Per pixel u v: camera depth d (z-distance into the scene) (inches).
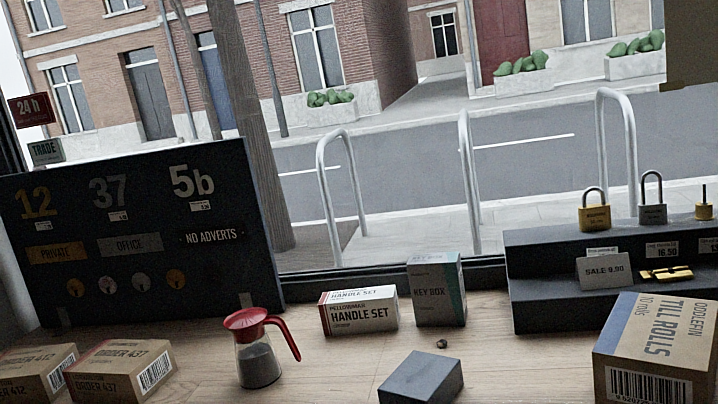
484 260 46.85
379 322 43.01
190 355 45.13
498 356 36.83
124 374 38.33
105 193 49.84
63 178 50.51
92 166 49.43
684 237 38.30
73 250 52.54
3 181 52.12
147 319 53.27
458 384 33.69
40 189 51.29
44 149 53.75
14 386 41.20
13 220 53.26
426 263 40.93
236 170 46.44
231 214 47.80
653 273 37.52
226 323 38.36
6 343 56.81
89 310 54.53
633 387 28.62
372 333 43.16
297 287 51.04
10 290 55.16
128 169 48.71
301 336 44.85
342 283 49.89
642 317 31.79
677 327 30.14
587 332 37.64
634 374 28.37
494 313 42.68
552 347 36.67
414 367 33.93
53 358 42.95
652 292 36.02
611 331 30.99
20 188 51.93
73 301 54.64
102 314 54.32
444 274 40.74
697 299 32.57
